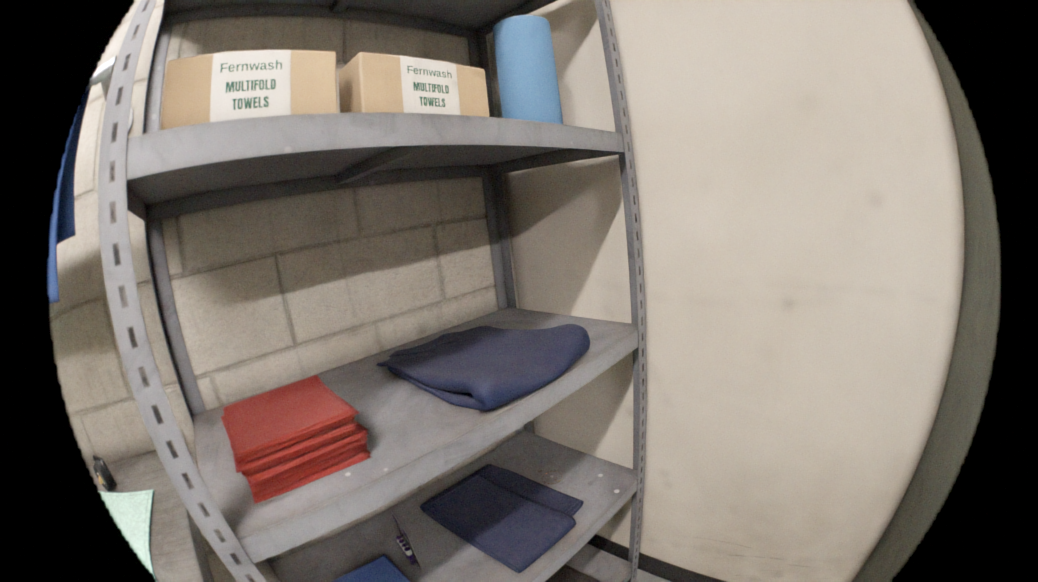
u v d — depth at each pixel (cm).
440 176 99.8
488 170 111.3
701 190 78.3
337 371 79.1
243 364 66.9
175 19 44.7
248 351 67.5
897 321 52.7
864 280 57.2
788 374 71.4
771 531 76.5
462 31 100.5
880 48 42.6
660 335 92.4
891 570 28.2
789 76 58.8
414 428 54.8
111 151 19.7
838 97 53.1
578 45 89.4
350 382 72.9
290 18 66.2
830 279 62.4
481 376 60.0
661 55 76.1
